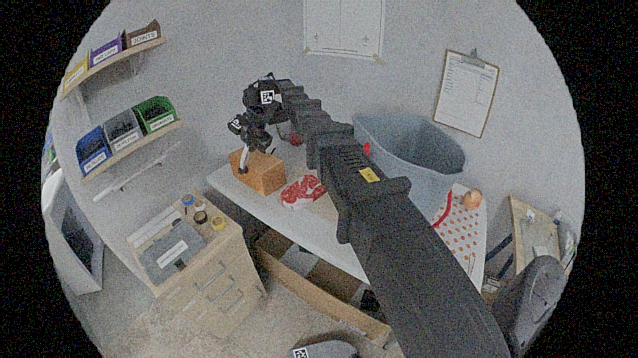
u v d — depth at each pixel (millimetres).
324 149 201
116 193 564
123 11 291
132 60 433
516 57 423
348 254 576
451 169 582
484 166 742
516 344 51
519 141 581
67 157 337
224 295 771
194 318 648
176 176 785
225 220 721
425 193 491
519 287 85
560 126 383
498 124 620
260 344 922
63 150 312
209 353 836
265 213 698
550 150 474
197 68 674
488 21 421
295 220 676
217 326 794
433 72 693
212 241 647
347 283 1228
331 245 602
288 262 1317
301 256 1354
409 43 683
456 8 477
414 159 786
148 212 712
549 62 276
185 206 768
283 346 922
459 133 755
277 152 1001
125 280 1081
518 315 67
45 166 1352
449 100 701
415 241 121
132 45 323
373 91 900
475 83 595
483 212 679
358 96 959
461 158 523
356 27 763
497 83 543
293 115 329
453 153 573
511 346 54
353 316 843
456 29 533
